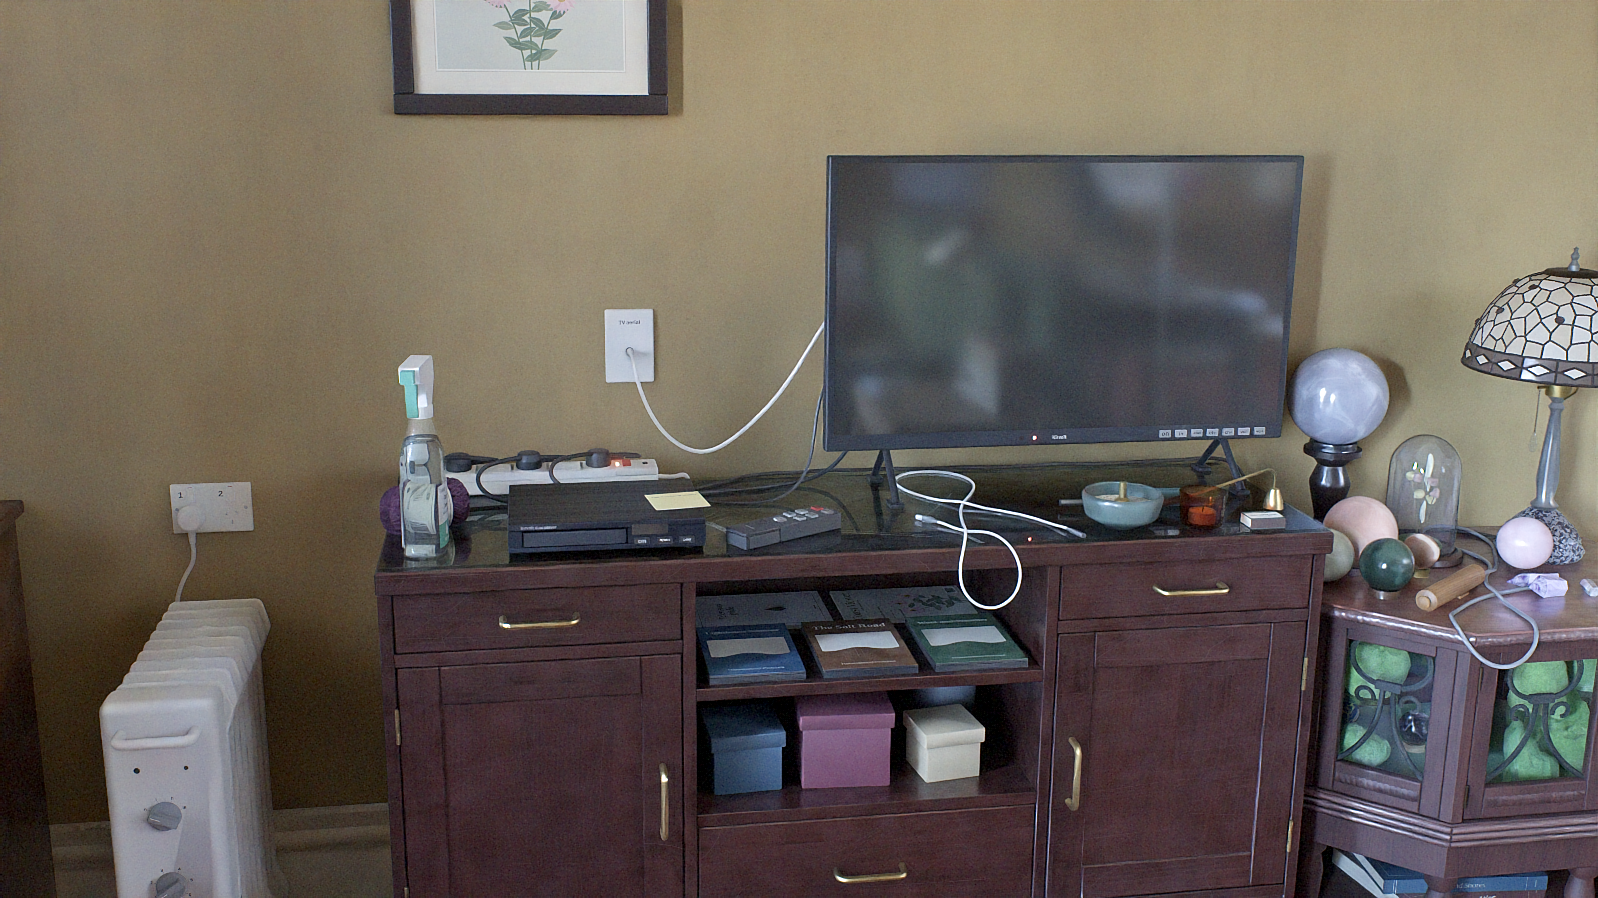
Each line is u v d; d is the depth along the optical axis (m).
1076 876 2.341
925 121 2.474
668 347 2.489
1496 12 2.590
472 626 2.096
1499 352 2.512
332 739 2.547
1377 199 2.631
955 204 2.320
